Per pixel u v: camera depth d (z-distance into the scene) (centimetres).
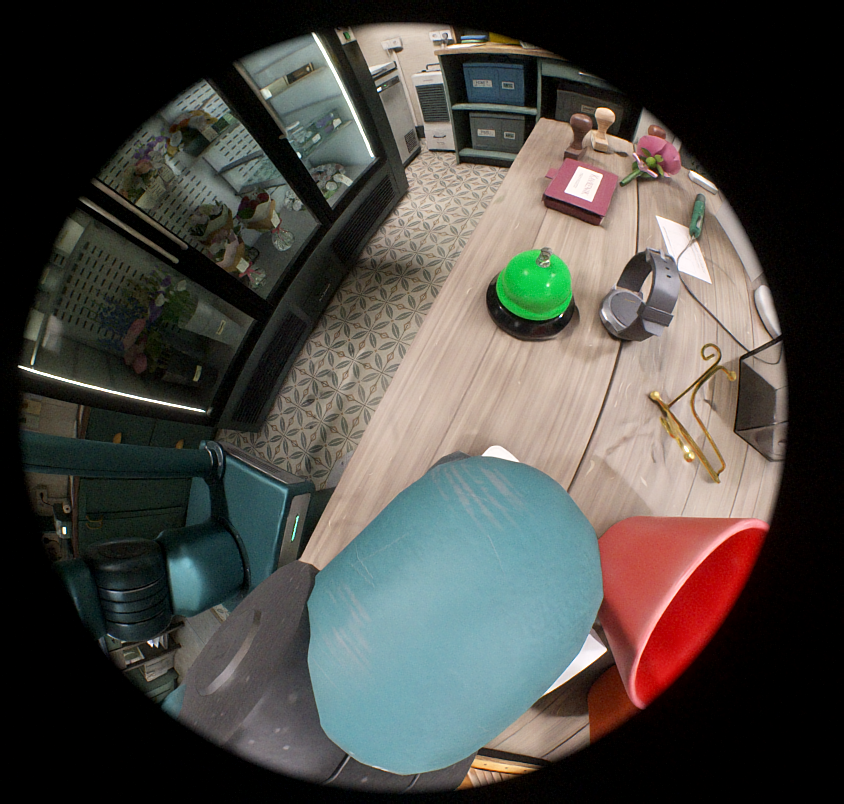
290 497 34.9
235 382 108.8
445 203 136.7
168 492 124.4
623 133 66.7
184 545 26.8
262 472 37.5
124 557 18.0
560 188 17.4
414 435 18.6
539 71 51.6
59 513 59.1
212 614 127.1
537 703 11.0
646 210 15.8
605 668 10.2
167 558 24.0
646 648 7.0
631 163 16.9
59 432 67.6
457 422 17.9
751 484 9.0
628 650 5.1
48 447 12.5
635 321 12.1
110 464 20.9
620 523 12.5
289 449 131.0
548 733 9.4
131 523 101.4
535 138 21.7
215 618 125.7
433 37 61.5
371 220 134.4
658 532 8.2
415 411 19.0
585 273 17.0
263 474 36.7
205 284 75.2
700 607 6.4
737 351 11.2
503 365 17.7
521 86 68.9
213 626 125.1
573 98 60.6
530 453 16.0
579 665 9.5
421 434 18.5
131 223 41.2
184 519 147.3
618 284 14.8
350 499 19.0
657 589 5.6
